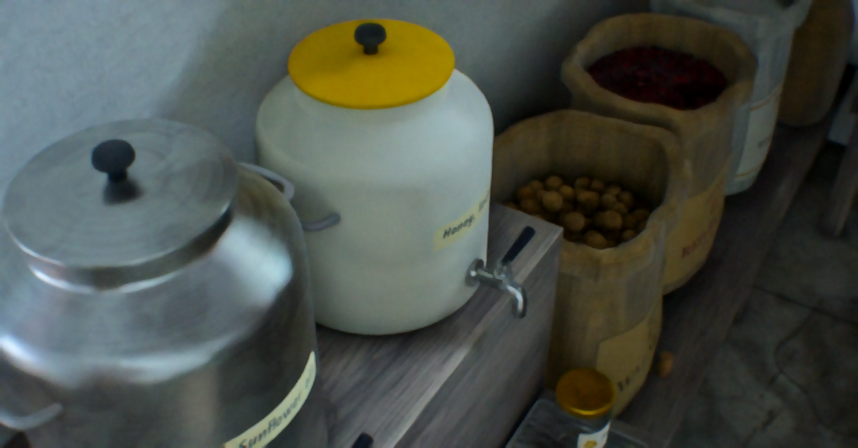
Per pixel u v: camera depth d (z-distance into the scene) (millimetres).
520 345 1236
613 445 1342
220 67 1072
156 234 694
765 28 1810
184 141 776
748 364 2110
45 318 697
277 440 818
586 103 1621
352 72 957
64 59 872
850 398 2036
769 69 1901
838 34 2146
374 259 1001
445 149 965
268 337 743
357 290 1032
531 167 1598
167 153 759
